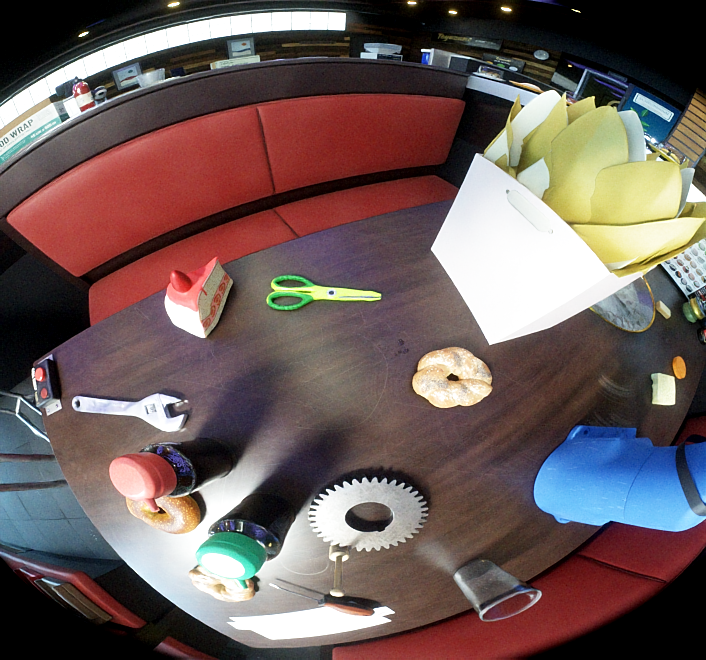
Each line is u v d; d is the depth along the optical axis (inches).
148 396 10.66
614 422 10.78
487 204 9.52
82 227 18.56
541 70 55.68
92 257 22.80
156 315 13.21
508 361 12.61
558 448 10.19
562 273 7.36
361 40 81.31
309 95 17.82
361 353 12.64
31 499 19.99
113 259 27.08
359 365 12.37
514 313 10.53
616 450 6.99
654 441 9.74
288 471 9.99
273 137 21.14
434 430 11.03
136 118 11.96
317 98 17.99
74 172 12.69
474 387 10.91
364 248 15.63
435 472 10.08
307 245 15.63
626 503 4.19
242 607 5.07
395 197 34.78
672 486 2.81
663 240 3.80
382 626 4.48
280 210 32.86
